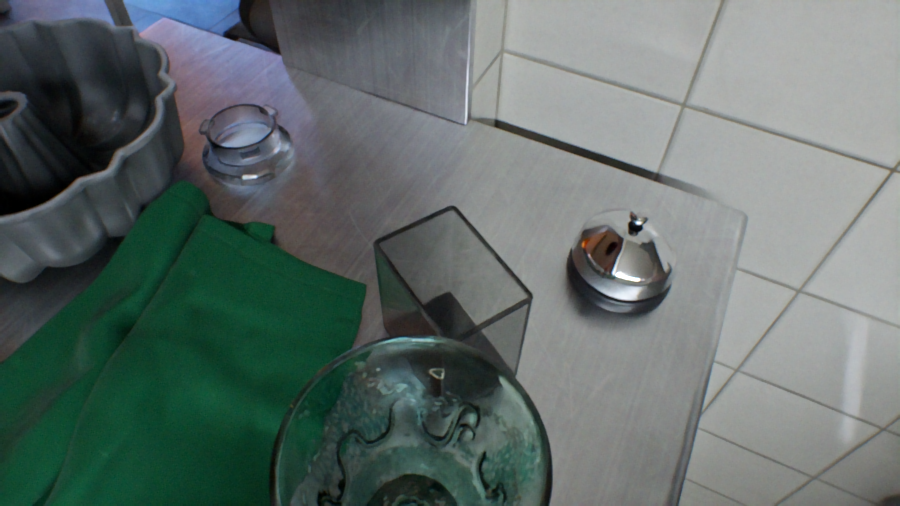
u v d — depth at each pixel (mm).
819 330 753
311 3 593
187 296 443
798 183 625
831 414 852
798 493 1032
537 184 567
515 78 692
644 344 462
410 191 557
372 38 590
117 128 584
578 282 485
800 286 718
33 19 548
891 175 574
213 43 697
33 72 567
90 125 590
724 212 550
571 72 654
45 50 566
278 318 465
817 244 666
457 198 553
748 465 1040
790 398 868
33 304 470
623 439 415
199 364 422
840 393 814
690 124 634
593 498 390
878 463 881
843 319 723
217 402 415
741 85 580
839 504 1000
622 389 439
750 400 912
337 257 507
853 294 691
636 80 626
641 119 656
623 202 555
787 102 571
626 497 391
